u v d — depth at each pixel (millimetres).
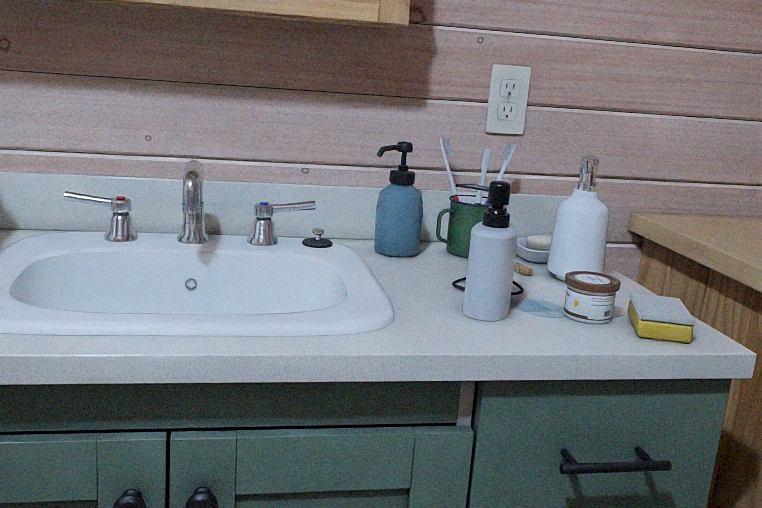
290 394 880
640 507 989
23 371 781
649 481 982
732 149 1470
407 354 858
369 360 850
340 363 844
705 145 1458
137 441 839
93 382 797
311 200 1322
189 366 813
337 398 892
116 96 1238
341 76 1298
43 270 1074
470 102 1356
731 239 1275
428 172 1370
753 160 1485
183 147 1278
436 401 918
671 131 1437
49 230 1254
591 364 905
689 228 1339
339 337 891
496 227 984
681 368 930
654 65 1399
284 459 878
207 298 1176
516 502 952
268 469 877
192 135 1276
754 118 1464
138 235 1218
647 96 1411
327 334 895
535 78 1363
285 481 885
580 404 934
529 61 1353
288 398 881
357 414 902
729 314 1222
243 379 828
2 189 1223
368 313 943
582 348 918
